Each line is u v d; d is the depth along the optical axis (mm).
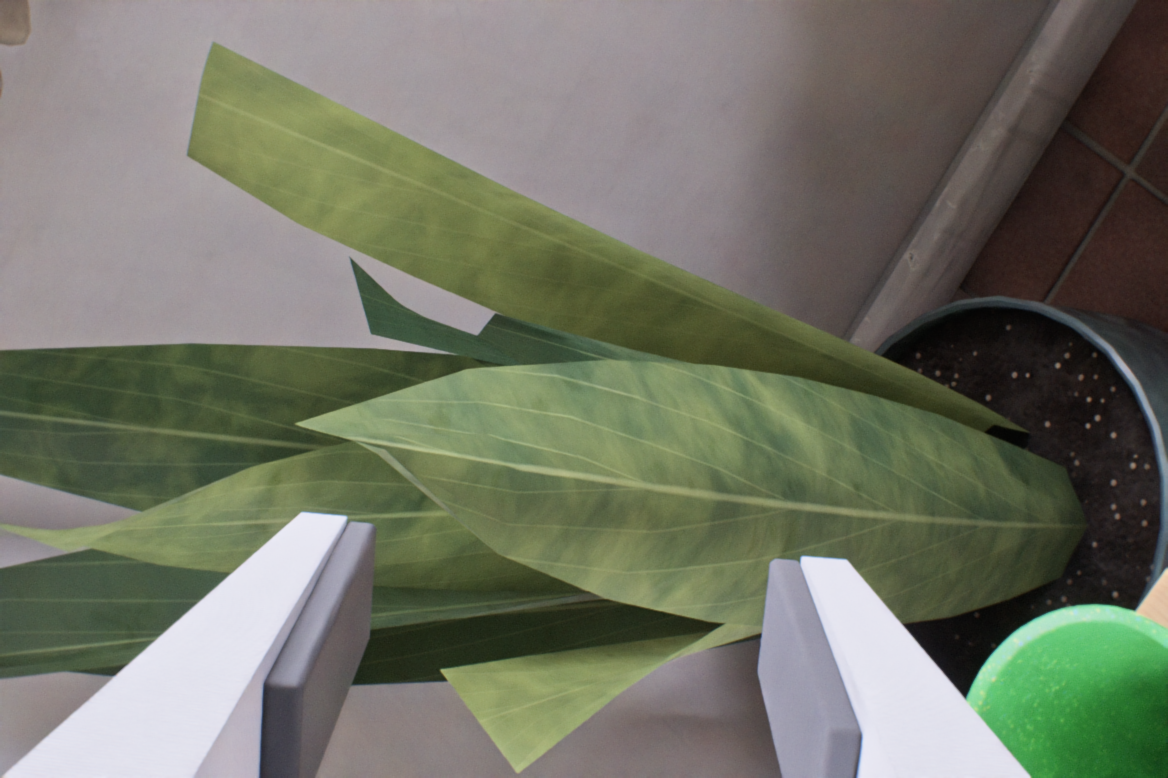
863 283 1502
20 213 1026
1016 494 1066
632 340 1046
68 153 1021
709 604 764
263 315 1172
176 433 908
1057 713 541
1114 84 1463
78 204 1045
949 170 1475
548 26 1162
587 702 824
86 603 790
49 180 1024
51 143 1011
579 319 1021
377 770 1145
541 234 970
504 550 609
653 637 1085
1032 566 1106
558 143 1226
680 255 1358
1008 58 1436
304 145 886
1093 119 1474
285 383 929
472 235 954
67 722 80
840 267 1472
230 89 861
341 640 109
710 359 1080
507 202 939
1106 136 1464
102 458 877
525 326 811
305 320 1194
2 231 1026
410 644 1012
